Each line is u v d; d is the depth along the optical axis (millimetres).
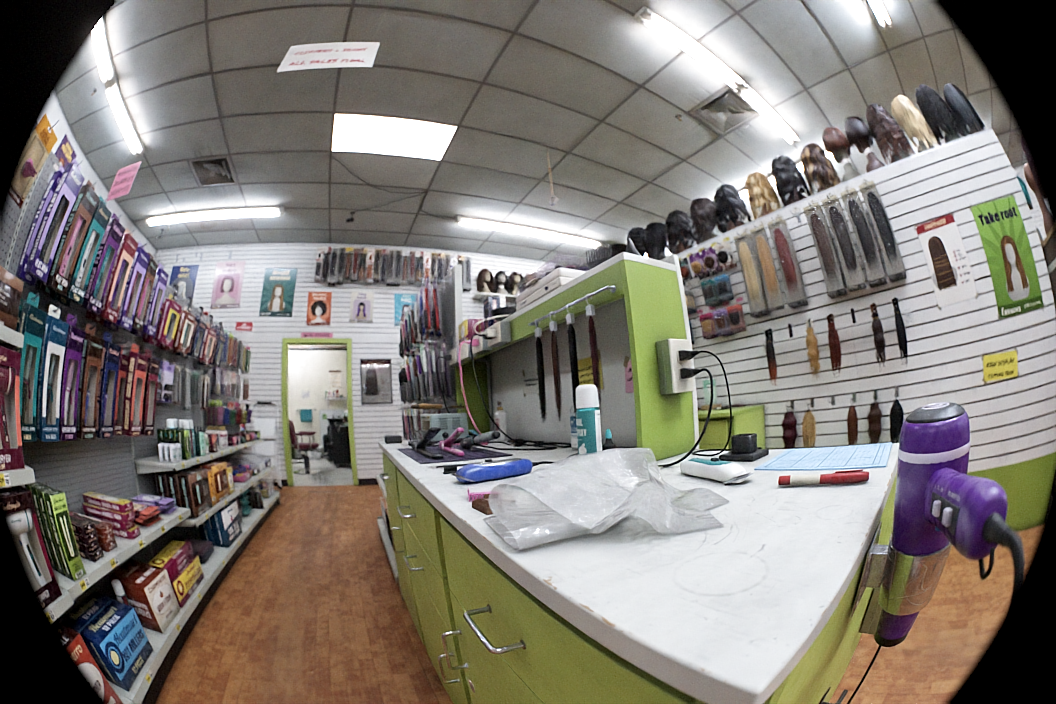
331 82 2042
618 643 166
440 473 780
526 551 314
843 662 231
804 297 1722
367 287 5186
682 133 3045
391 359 5226
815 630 108
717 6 1368
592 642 212
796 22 1200
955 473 95
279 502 3239
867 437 1351
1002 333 468
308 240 4728
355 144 2943
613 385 1093
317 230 4501
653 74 2273
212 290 3973
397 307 5366
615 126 3041
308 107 2237
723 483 463
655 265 829
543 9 1658
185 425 1411
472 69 2250
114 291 710
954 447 115
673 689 138
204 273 3910
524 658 303
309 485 4422
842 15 842
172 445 1198
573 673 222
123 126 1036
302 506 3303
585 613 198
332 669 875
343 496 3976
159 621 489
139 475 1019
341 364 8067
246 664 692
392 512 1406
